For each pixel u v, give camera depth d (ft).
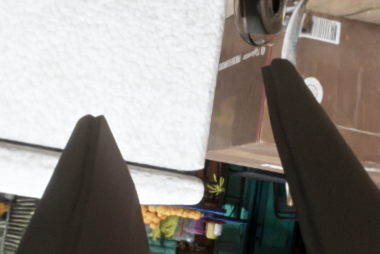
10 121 1.992
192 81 2.154
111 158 0.314
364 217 0.221
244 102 2.856
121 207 0.309
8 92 1.996
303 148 0.255
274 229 22.121
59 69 2.041
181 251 28.629
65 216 0.266
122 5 2.106
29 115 2.008
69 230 0.262
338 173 0.240
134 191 0.333
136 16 2.116
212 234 23.844
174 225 20.732
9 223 55.943
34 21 2.029
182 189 2.123
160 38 2.134
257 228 22.800
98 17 2.083
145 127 2.103
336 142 0.253
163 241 31.586
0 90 1.990
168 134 2.122
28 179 2.128
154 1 2.136
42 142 2.027
